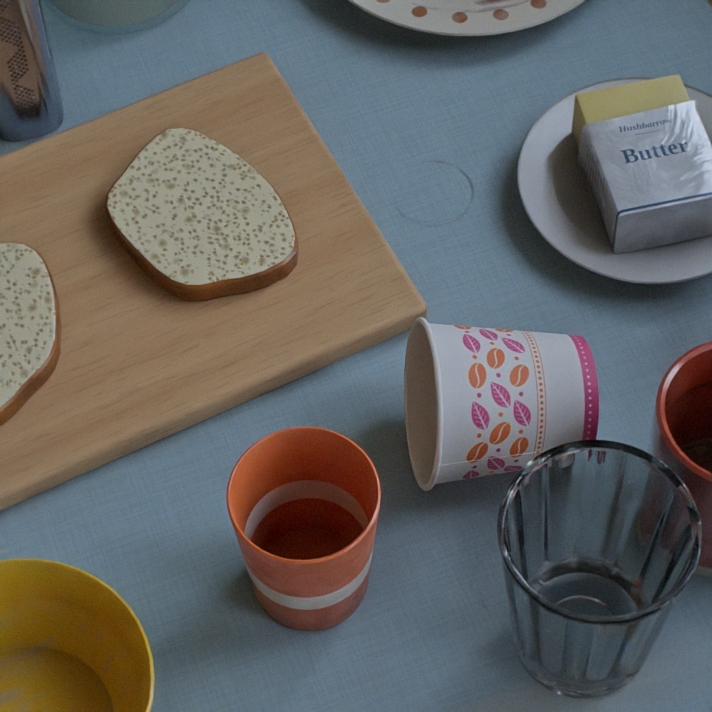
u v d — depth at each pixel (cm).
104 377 101.1
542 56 114.3
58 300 103.8
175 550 97.5
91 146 109.3
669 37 114.9
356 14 116.4
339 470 93.0
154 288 104.1
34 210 107.0
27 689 93.2
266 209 105.0
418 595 95.9
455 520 98.1
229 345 102.0
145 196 105.6
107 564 97.1
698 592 95.7
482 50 114.7
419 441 100.2
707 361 92.8
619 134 105.0
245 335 102.3
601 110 106.1
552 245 104.9
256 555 88.4
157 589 96.4
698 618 94.9
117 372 101.3
